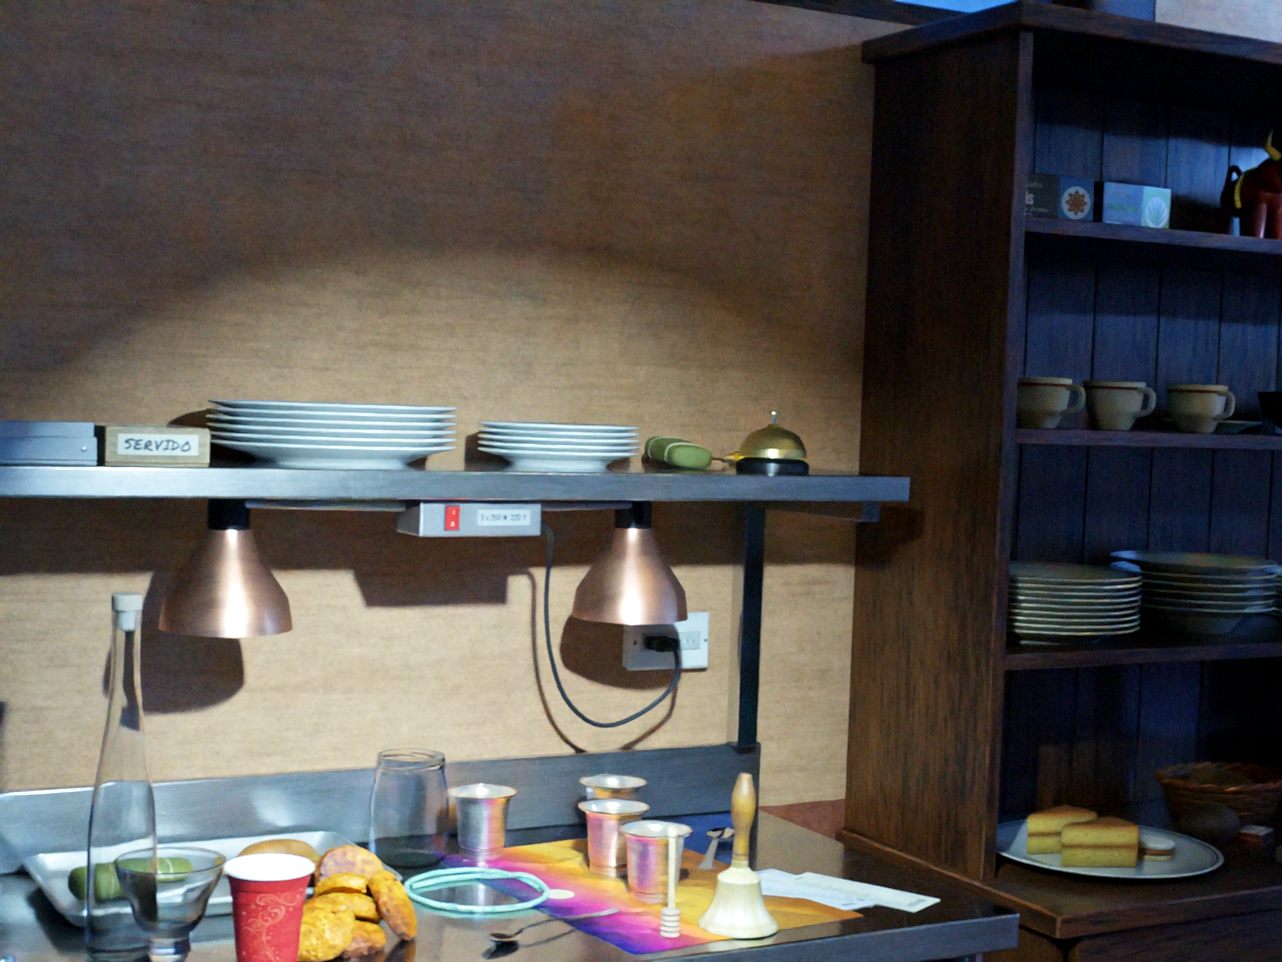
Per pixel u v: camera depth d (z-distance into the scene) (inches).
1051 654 91.71
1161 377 109.05
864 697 99.27
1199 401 99.51
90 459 69.30
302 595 85.74
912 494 95.60
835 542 99.54
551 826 91.88
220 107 82.48
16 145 78.52
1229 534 112.46
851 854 88.27
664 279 93.59
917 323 95.29
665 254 93.53
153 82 81.03
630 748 94.21
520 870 83.06
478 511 76.71
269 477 71.64
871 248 98.87
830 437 98.95
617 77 91.61
